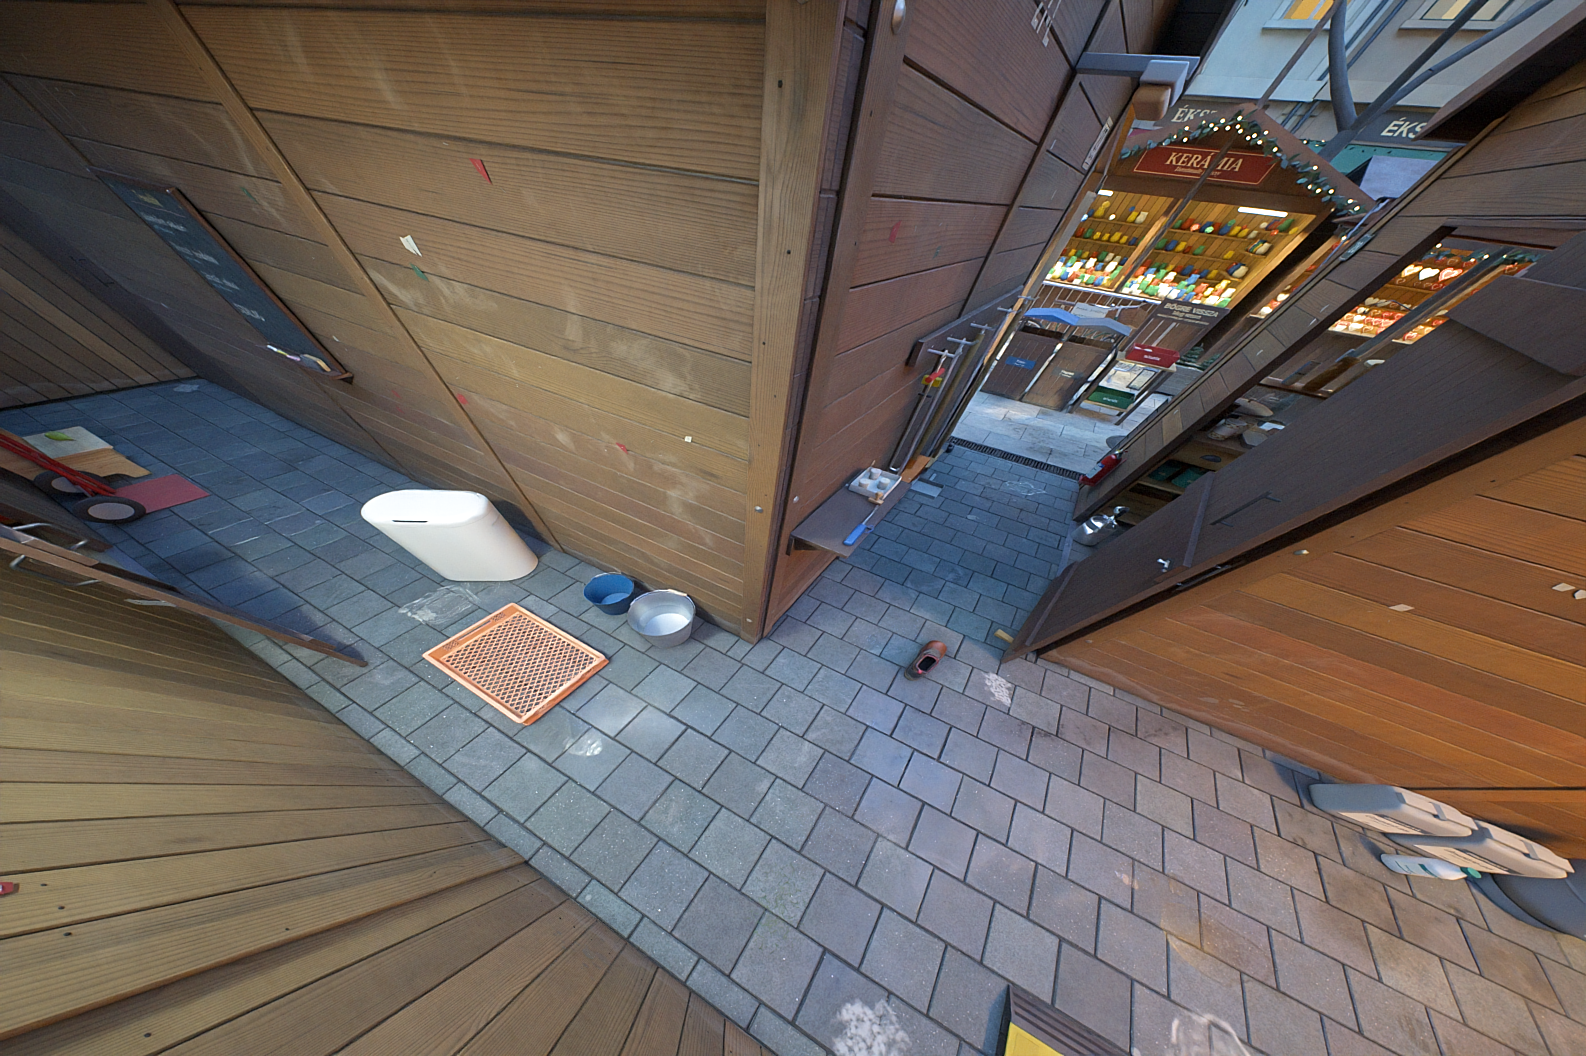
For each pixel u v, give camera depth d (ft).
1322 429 3.900
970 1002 3.812
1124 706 6.262
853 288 2.253
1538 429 2.570
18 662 2.795
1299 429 4.322
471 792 4.634
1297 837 5.135
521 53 1.666
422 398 4.949
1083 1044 3.641
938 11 1.515
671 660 6.087
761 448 2.789
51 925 1.547
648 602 6.100
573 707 5.441
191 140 3.124
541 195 2.121
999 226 3.793
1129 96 5.053
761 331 2.102
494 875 3.672
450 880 3.157
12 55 3.346
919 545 8.594
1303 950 4.327
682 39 1.411
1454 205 4.717
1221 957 4.221
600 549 6.328
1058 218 6.020
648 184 1.834
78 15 2.652
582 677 5.626
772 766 5.146
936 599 7.509
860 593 7.434
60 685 2.819
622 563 6.370
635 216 1.976
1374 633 3.980
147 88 2.892
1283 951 4.305
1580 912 4.298
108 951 1.534
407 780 4.527
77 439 7.343
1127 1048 3.699
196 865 2.117
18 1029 1.235
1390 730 4.748
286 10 1.984
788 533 3.996
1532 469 2.666
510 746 5.020
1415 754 4.846
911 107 1.712
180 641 4.605
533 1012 2.451
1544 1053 3.936
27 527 3.036
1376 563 3.516
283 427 9.473
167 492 7.566
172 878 1.980
